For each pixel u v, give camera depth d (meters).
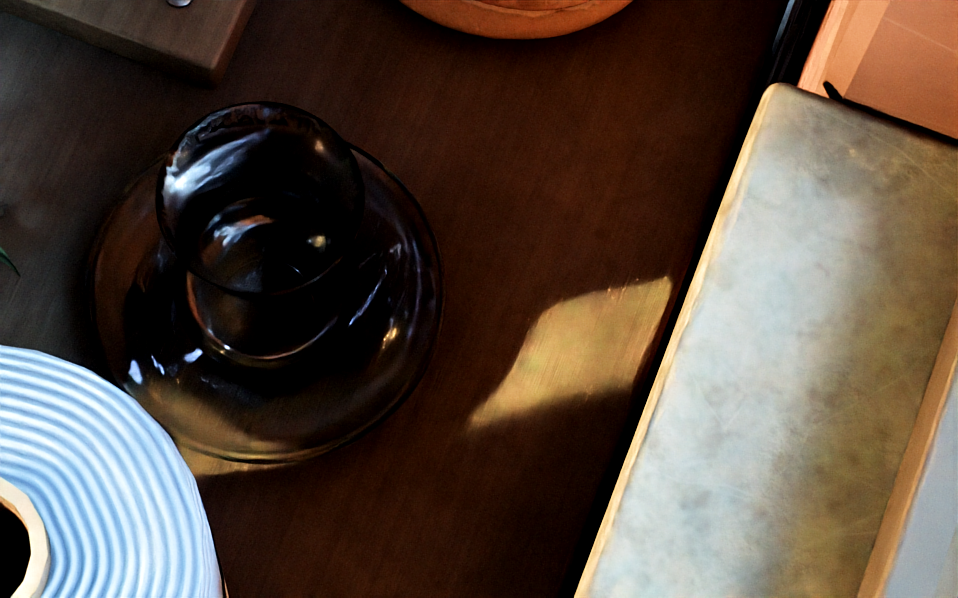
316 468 0.765
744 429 0.514
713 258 0.527
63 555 0.569
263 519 0.759
